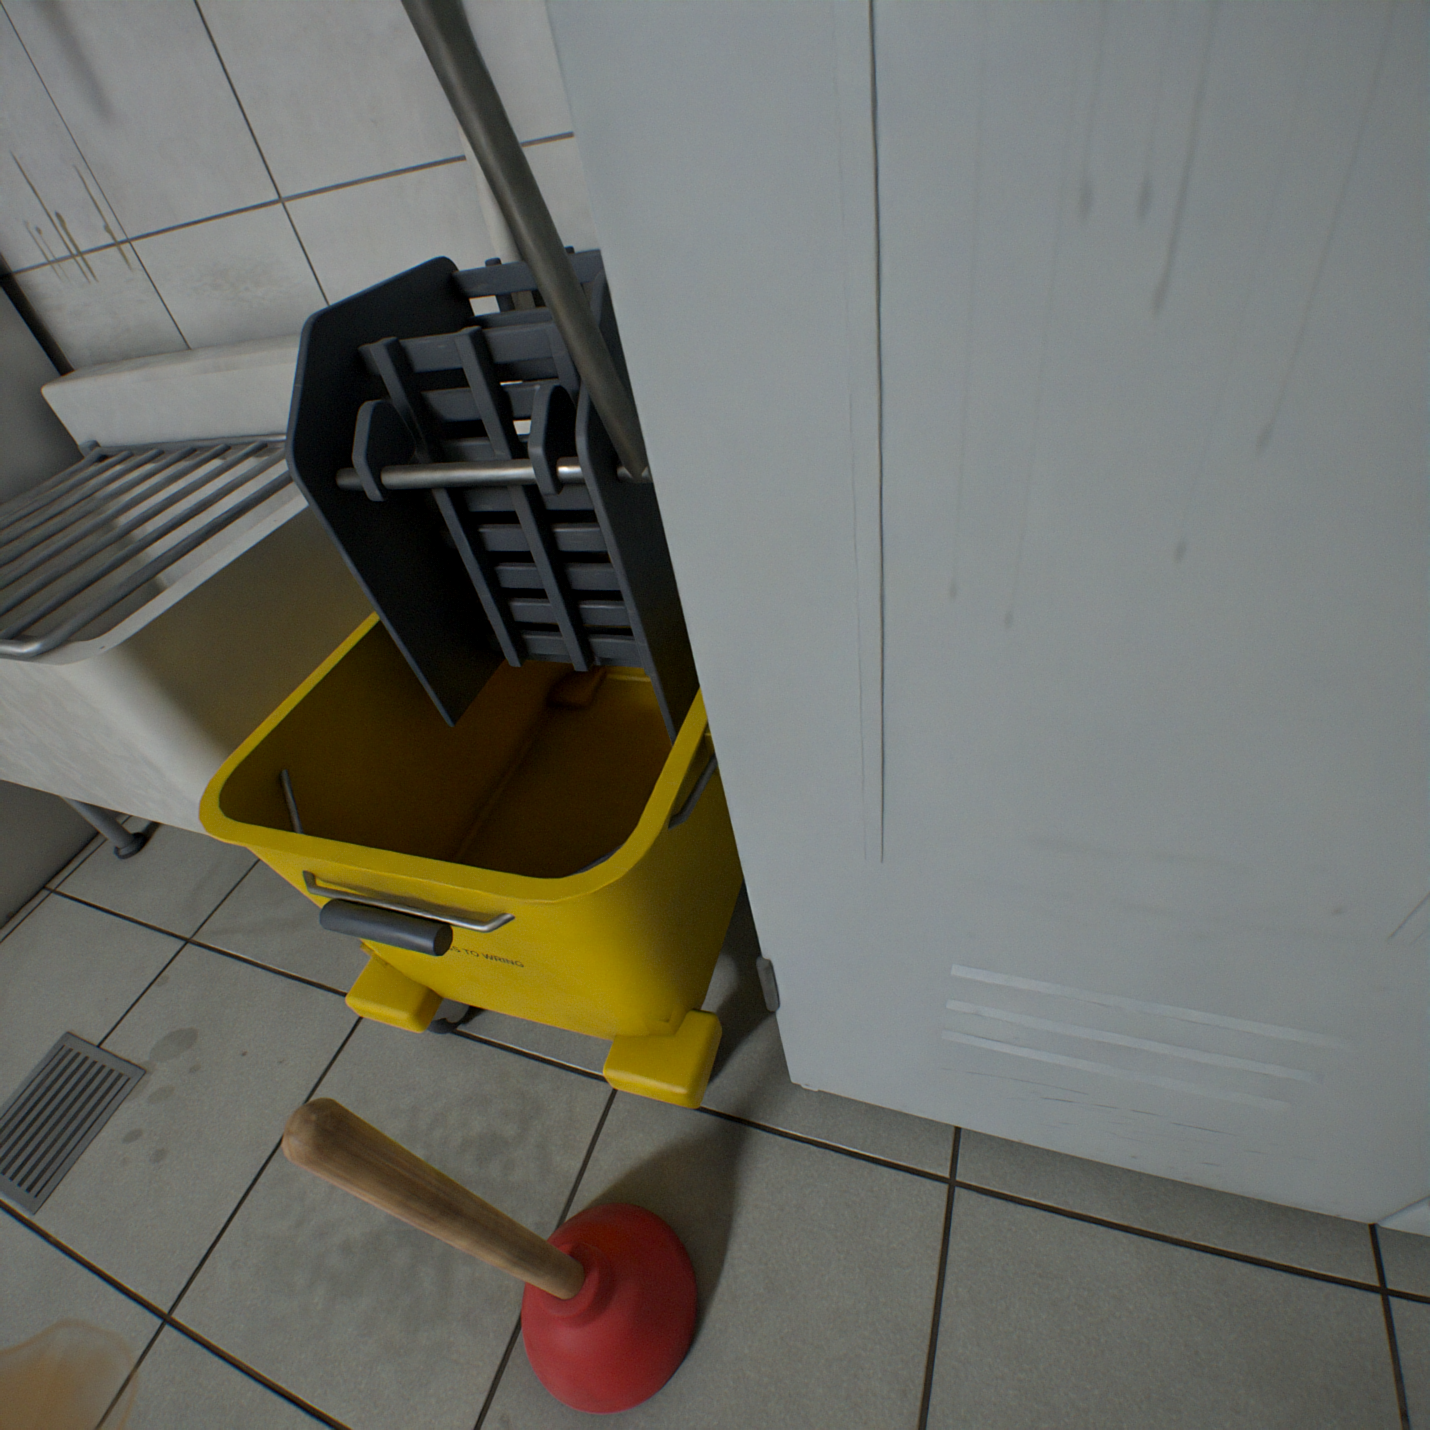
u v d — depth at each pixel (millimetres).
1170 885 277
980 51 133
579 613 630
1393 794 217
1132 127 134
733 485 218
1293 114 125
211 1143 674
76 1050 770
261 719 644
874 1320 505
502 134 275
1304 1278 476
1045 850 286
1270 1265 487
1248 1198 517
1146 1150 454
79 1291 588
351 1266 580
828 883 351
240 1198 632
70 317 873
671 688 558
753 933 755
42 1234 630
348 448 518
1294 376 153
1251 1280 481
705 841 536
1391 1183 389
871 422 190
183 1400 522
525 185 292
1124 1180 541
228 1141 673
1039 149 141
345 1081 702
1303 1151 393
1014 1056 417
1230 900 272
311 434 487
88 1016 803
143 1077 736
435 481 482
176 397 802
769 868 359
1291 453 164
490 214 608
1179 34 122
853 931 375
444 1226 317
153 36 606
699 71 150
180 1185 648
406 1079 695
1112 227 146
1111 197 143
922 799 288
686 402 204
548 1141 633
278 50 588
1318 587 182
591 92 158
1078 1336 478
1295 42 118
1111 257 150
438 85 573
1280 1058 335
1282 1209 508
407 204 651
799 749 291
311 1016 762
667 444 215
